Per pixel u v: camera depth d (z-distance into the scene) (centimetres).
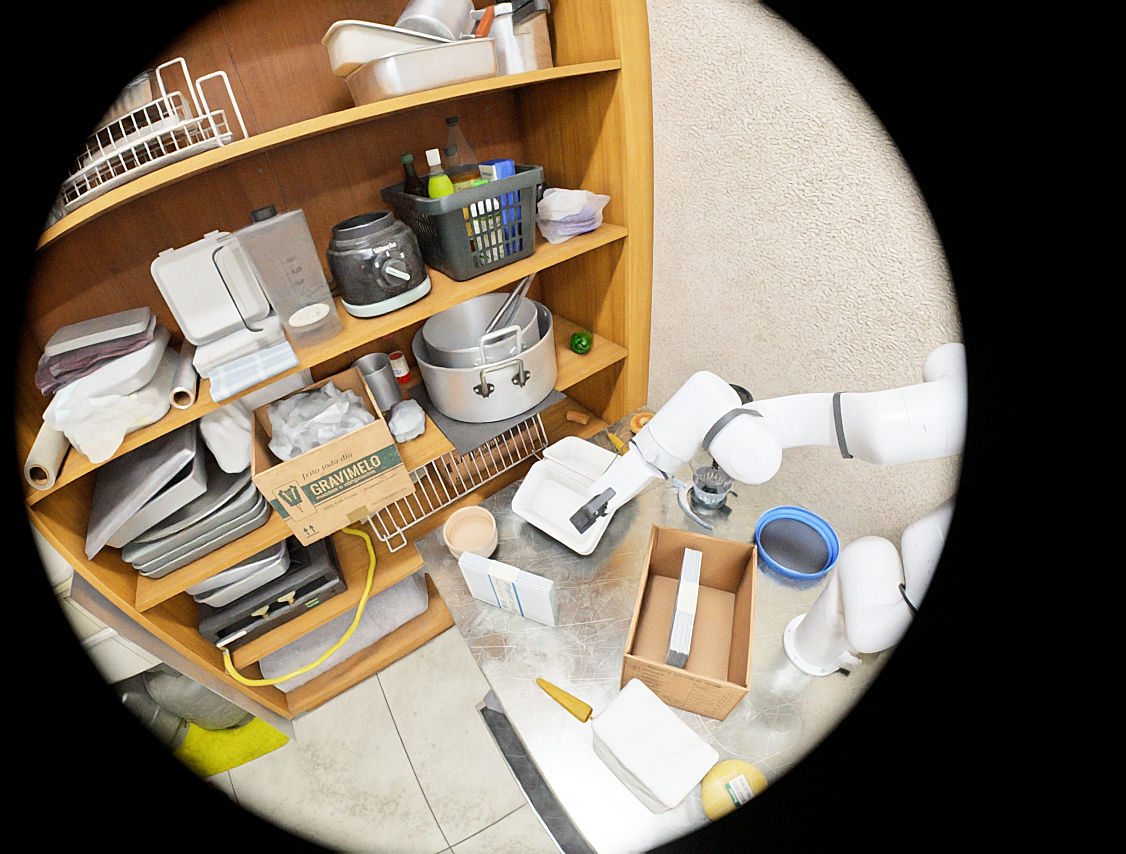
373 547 134.4
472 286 94.0
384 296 87.1
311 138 100.3
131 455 89.0
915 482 74.3
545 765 64.7
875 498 84.8
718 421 48.6
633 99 89.7
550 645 81.4
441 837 102.1
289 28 85.7
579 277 134.7
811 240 76.3
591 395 160.5
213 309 82.2
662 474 56.6
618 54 83.6
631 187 101.0
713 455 50.4
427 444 111.9
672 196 101.3
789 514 91.3
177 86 79.8
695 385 51.0
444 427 115.4
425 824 105.8
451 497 145.2
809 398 50.5
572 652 79.5
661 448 54.5
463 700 134.8
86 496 85.9
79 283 86.9
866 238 66.6
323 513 89.9
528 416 112.3
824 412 48.7
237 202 98.6
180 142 86.1
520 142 128.3
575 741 66.9
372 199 114.9
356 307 88.7
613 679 73.9
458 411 113.1
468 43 70.0
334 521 92.3
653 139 97.9
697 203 96.0
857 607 48.6
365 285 84.8
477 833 102.3
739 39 68.0
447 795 112.1
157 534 85.1
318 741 129.6
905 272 62.5
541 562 96.7
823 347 83.7
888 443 38.4
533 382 110.1
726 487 101.5
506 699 74.8
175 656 93.5
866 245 67.2
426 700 136.7
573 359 130.9
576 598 88.3
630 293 118.0
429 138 114.6
